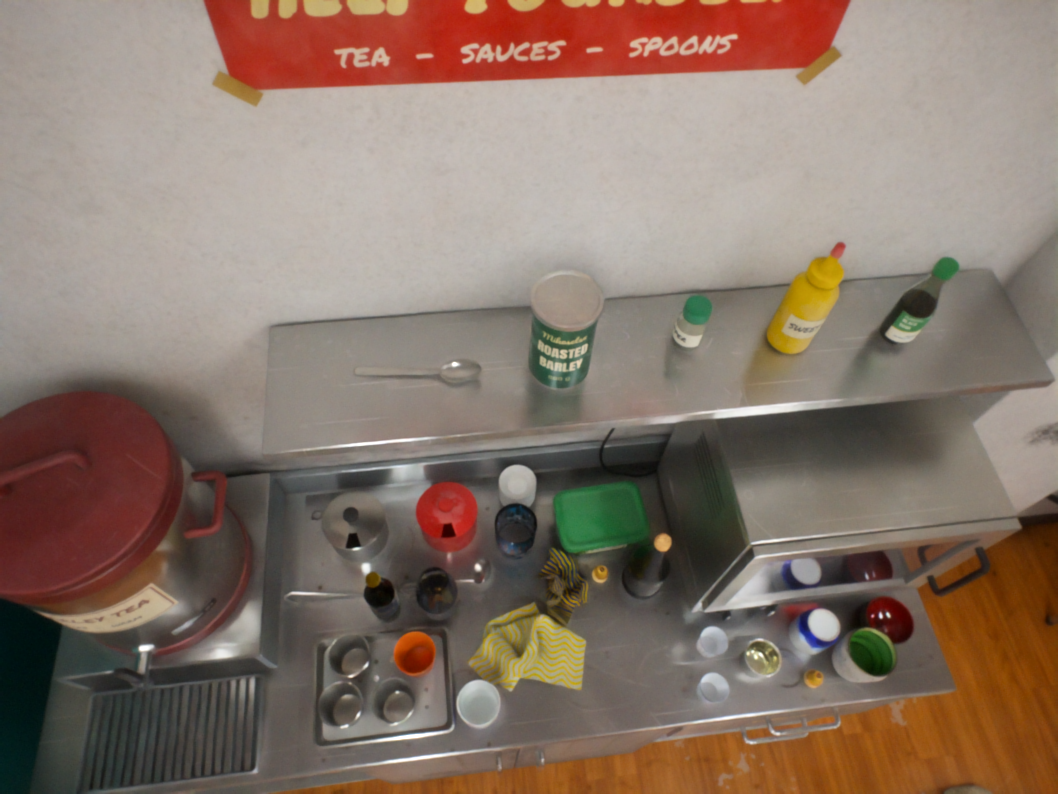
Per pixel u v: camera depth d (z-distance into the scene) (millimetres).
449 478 1535
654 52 744
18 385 1106
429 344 1038
